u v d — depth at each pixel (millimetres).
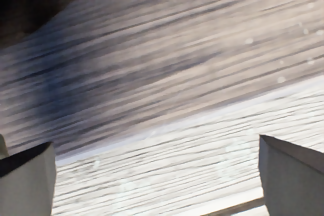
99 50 304
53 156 187
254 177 324
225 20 300
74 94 303
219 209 327
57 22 307
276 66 295
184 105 297
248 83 296
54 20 307
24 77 306
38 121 303
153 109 298
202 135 328
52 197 182
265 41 297
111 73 302
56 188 333
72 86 303
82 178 332
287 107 326
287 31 296
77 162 333
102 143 300
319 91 325
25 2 309
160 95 299
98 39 304
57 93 304
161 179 328
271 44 296
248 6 299
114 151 332
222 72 297
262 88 295
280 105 326
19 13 309
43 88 305
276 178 168
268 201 177
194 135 329
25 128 303
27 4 309
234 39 298
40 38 307
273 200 172
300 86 296
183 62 299
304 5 297
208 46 299
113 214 328
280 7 298
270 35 297
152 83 300
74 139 301
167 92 299
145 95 300
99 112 301
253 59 296
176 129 314
